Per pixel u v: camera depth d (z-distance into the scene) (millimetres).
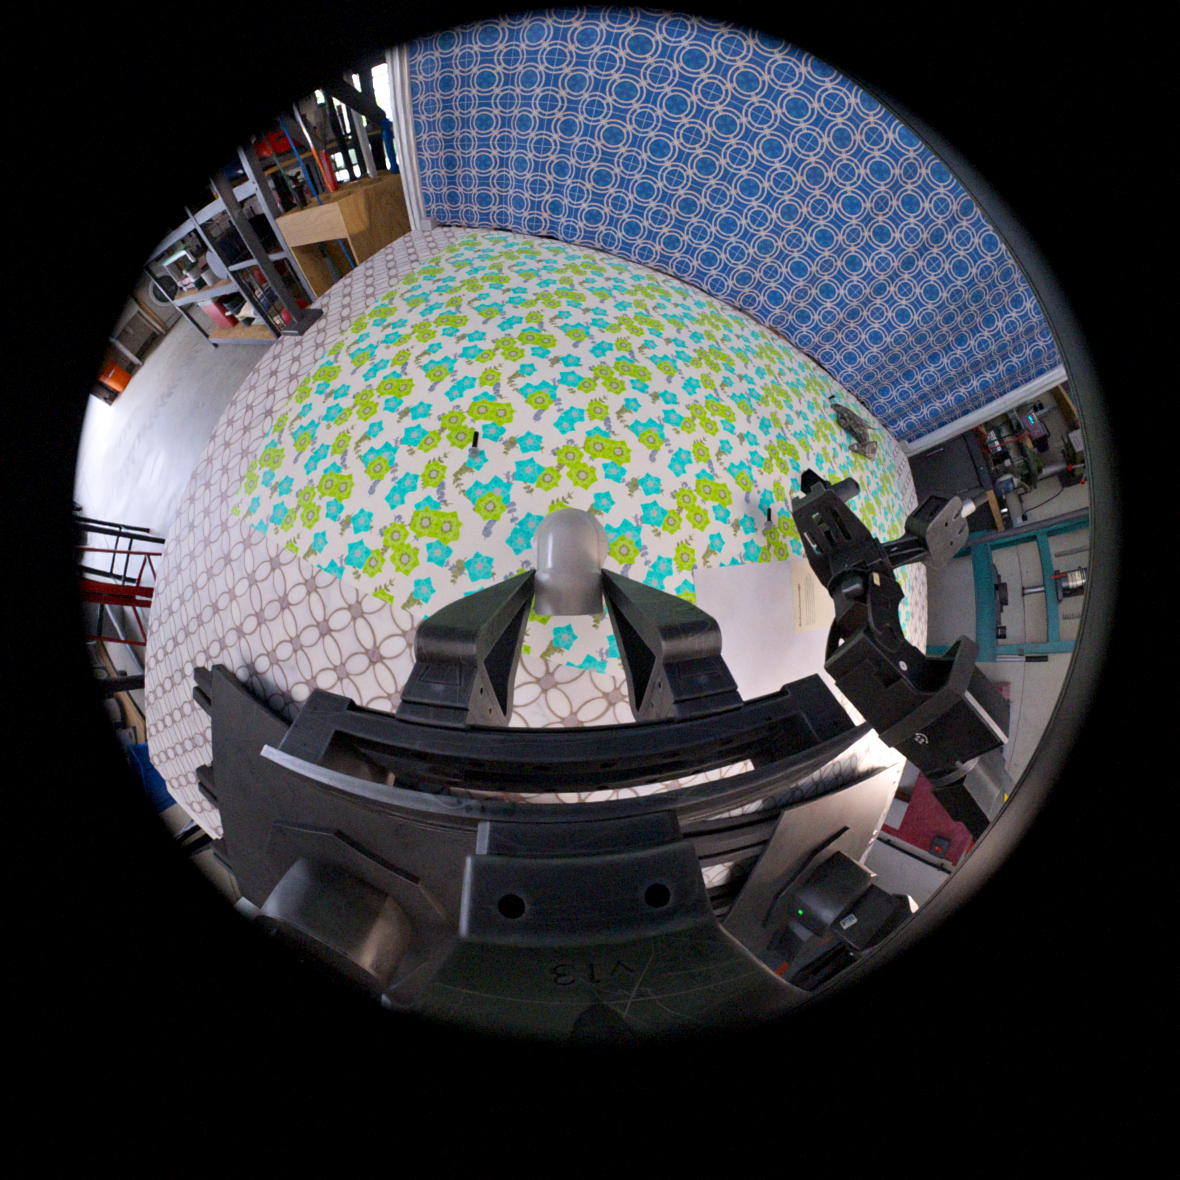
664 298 382
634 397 301
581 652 223
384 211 383
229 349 701
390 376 241
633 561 253
